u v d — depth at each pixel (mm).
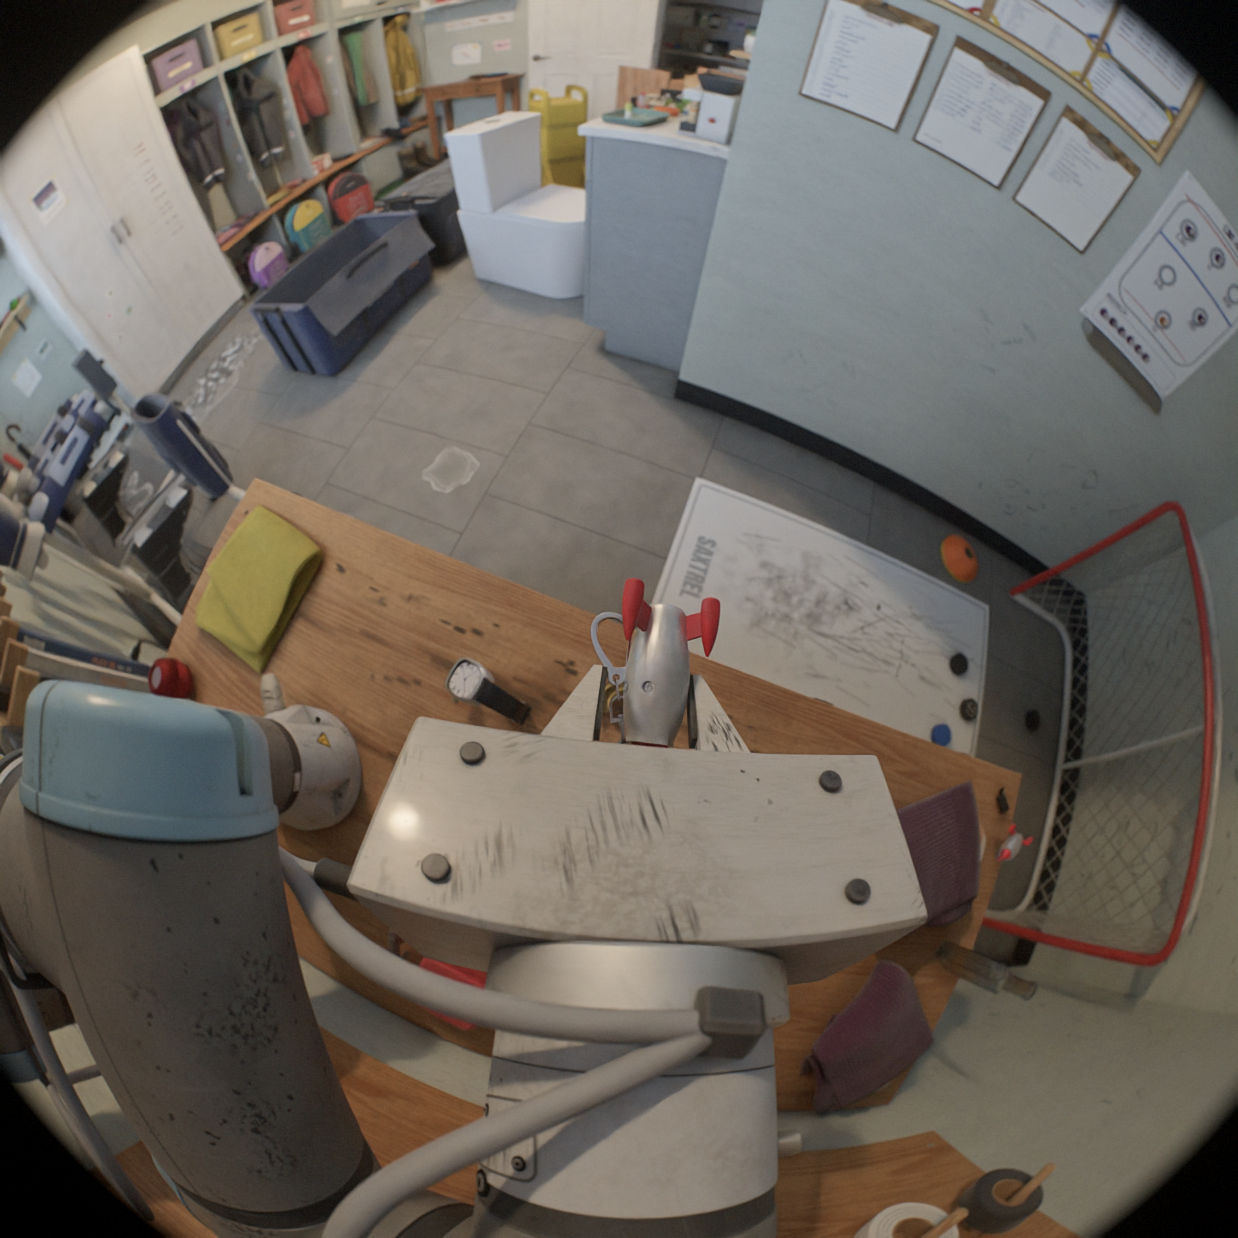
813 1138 240
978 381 946
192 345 1467
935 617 1376
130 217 573
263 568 424
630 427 1497
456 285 1715
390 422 1447
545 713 428
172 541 752
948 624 1373
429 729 108
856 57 328
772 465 1498
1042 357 753
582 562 1336
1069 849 1030
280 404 1459
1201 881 322
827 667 1293
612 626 458
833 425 1377
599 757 109
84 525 1202
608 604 1305
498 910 74
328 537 462
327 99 1169
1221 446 465
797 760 112
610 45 1317
